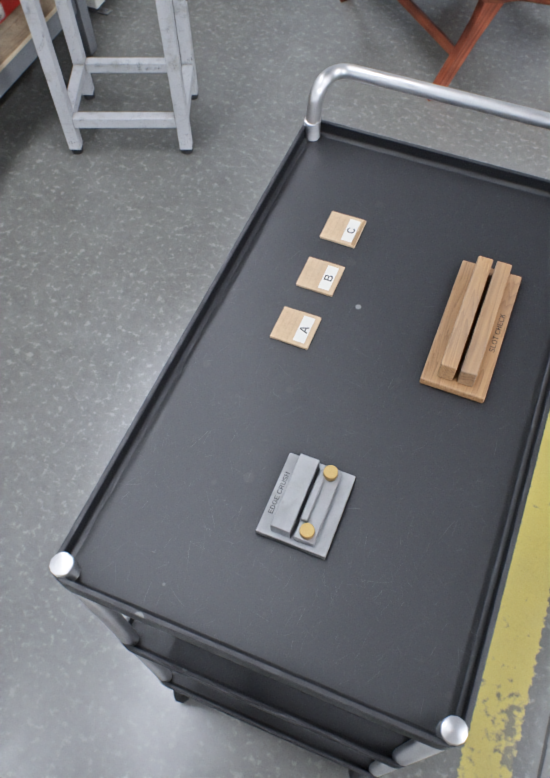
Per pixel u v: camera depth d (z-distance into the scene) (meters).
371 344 0.926
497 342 0.912
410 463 0.843
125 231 2.151
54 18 2.330
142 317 1.993
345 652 0.738
